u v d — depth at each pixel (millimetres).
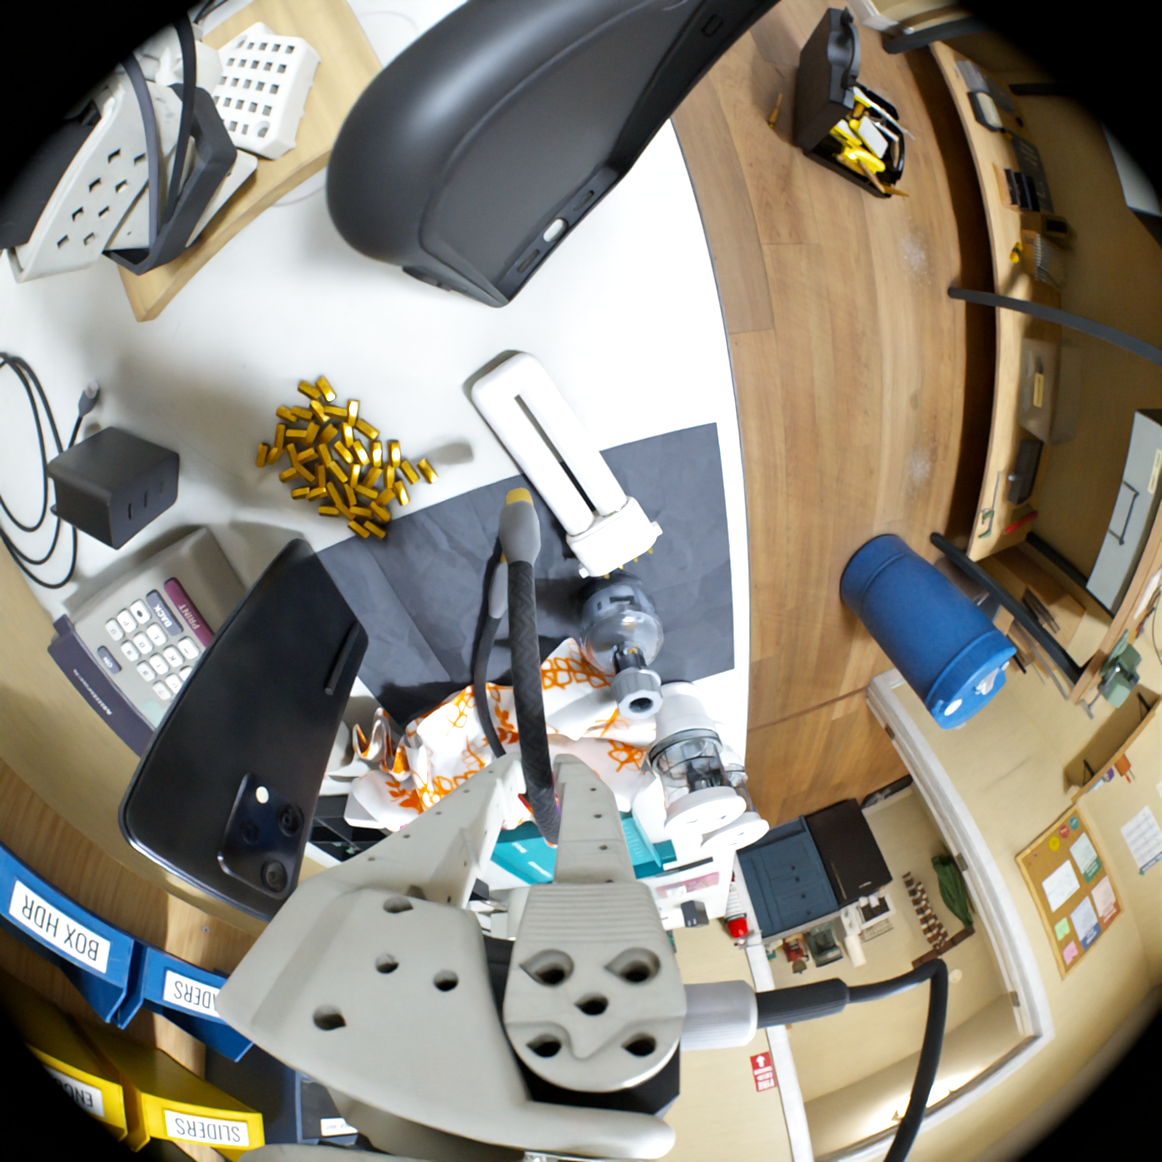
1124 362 383
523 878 417
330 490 169
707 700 294
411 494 182
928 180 532
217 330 117
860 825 2607
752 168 617
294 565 170
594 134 61
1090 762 826
